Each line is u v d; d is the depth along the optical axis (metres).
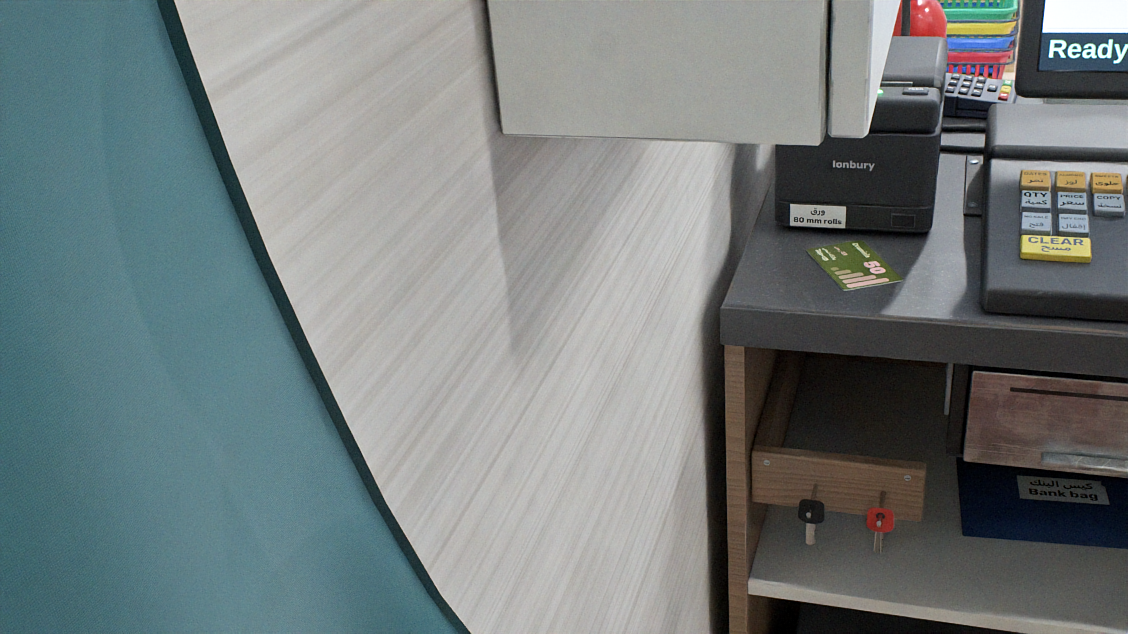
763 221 1.133
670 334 0.910
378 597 0.413
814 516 1.070
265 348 0.338
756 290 1.013
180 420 0.292
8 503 0.233
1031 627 1.092
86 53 0.256
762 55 0.472
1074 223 0.974
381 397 0.437
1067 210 0.993
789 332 0.987
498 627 0.583
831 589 1.148
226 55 0.327
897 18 2.100
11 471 0.233
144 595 0.275
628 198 0.756
